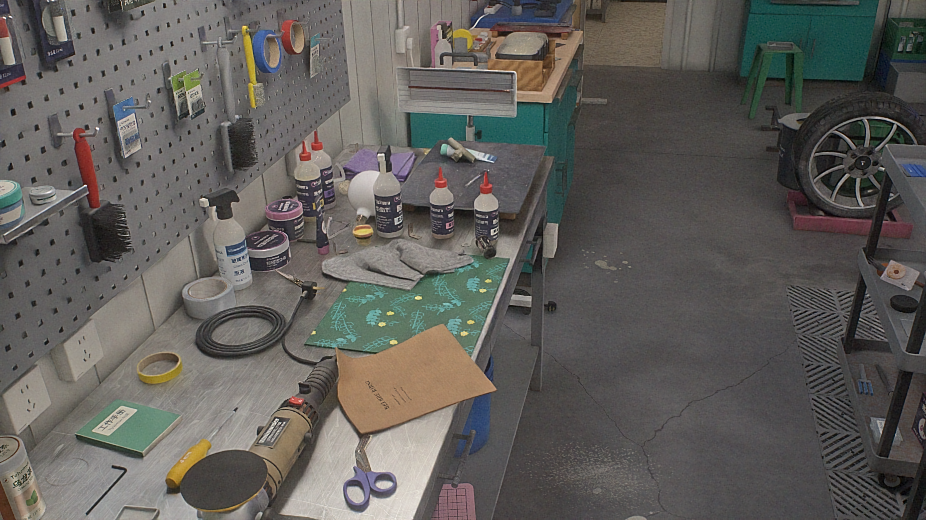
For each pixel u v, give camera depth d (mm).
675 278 3668
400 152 2642
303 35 2137
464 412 1653
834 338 3213
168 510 1265
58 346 1439
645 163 4916
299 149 2311
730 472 2568
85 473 1343
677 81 6450
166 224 1685
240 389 1536
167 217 1686
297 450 1308
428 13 3563
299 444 1315
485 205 1983
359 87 2827
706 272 3710
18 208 1155
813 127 3876
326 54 2406
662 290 3577
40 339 1359
